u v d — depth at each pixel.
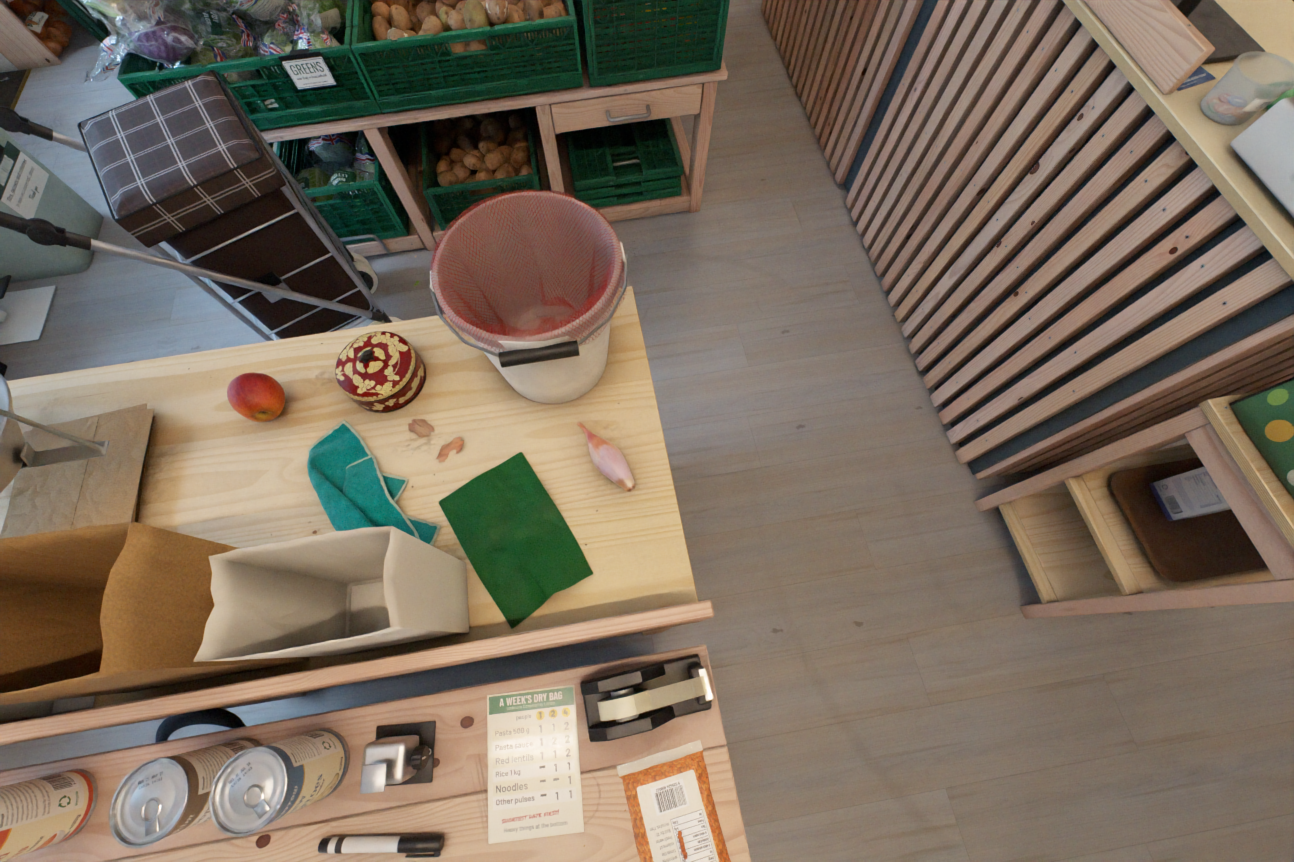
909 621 1.362
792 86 2.172
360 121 1.418
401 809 0.555
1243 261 0.801
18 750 1.304
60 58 2.381
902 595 1.387
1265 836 1.169
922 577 1.404
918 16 1.418
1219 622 1.341
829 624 1.365
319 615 0.565
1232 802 1.195
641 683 0.580
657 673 0.569
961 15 1.250
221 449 0.722
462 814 0.551
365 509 0.663
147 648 0.413
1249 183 0.777
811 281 1.788
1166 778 1.216
